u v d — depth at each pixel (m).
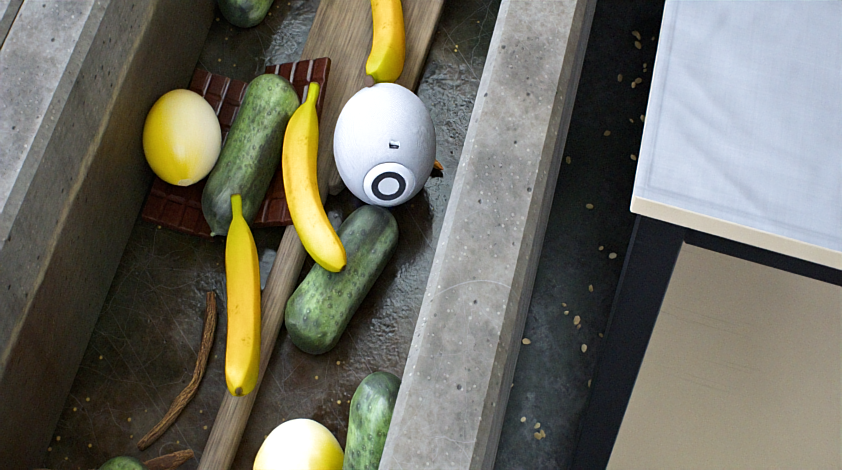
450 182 1.242
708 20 0.930
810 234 0.852
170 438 1.123
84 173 1.064
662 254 0.928
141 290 1.187
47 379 1.078
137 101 1.151
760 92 0.902
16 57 1.006
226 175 1.170
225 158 1.178
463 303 0.915
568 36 1.021
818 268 0.886
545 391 1.583
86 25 1.022
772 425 1.320
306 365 1.155
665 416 1.323
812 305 1.381
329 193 1.225
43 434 1.094
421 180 1.172
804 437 1.314
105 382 1.146
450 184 1.241
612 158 1.734
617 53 1.812
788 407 1.329
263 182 1.185
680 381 1.340
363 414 1.009
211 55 1.306
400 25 1.263
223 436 1.089
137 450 1.118
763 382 1.341
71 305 1.096
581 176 1.721
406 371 0.898
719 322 1.371
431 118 1.275
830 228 0.854
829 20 0.931
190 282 1.191
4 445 1.018
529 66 1.008
